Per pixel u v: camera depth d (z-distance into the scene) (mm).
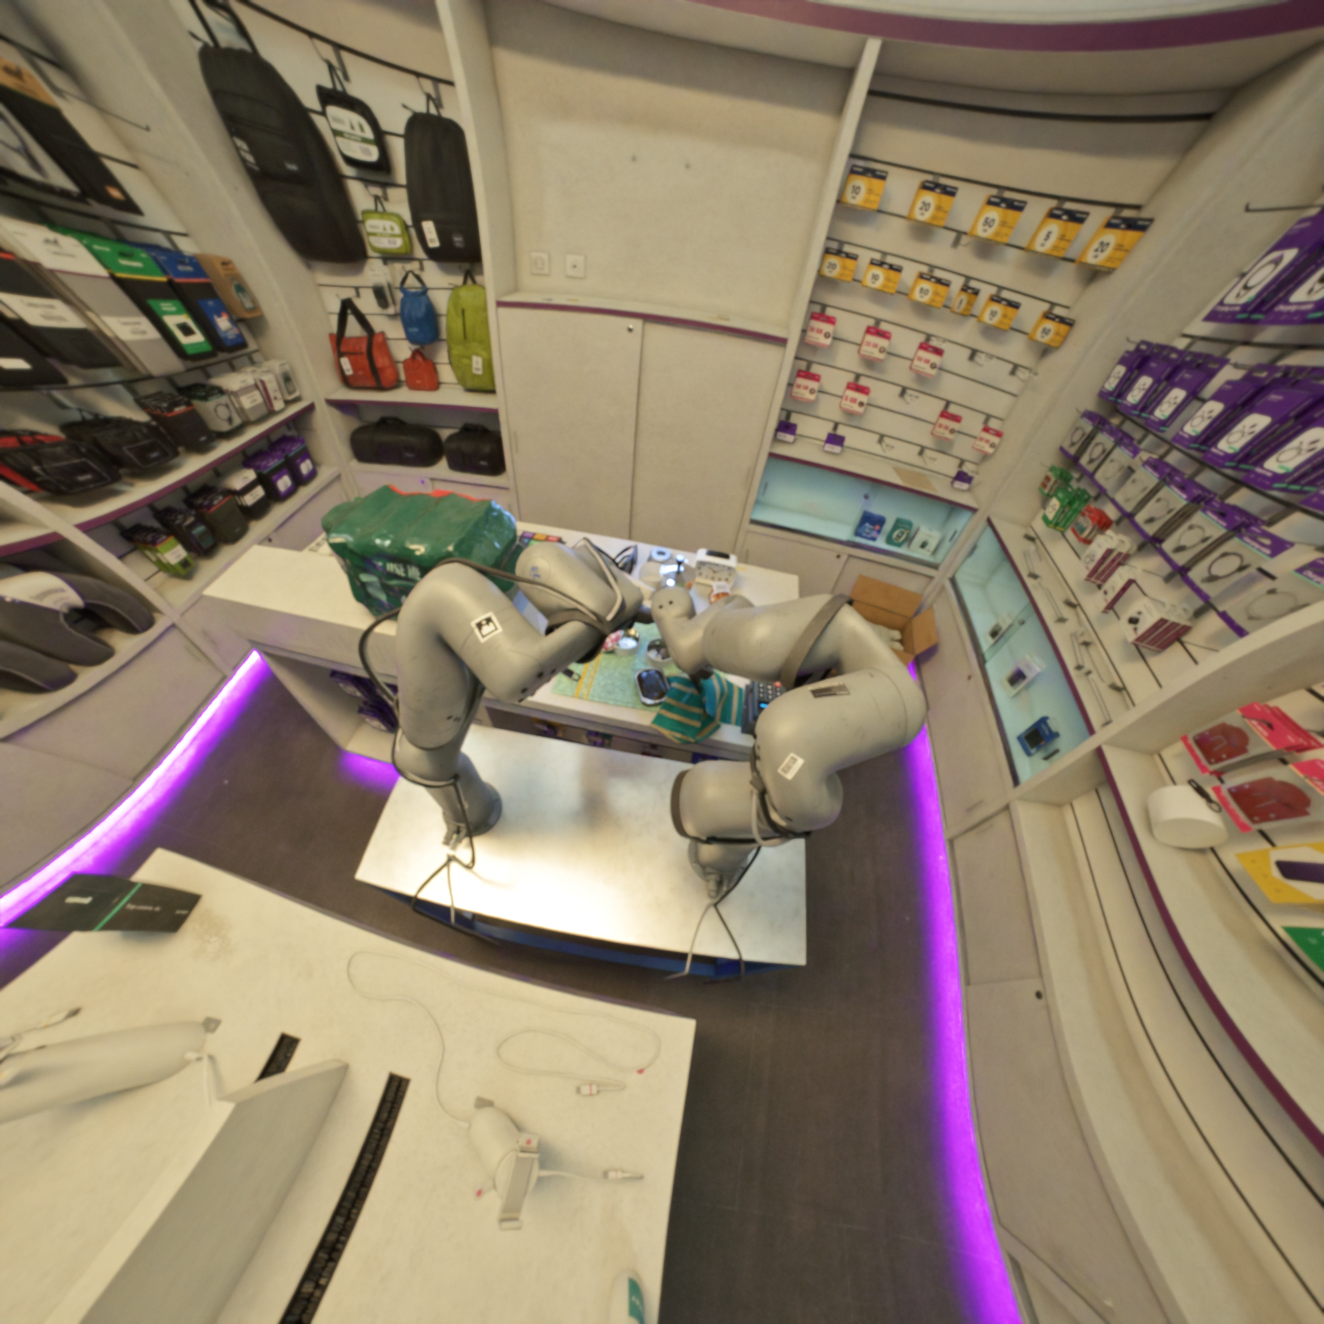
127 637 1336
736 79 1081
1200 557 966
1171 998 900
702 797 525
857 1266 985
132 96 1201
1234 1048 804
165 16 1209
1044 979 1060
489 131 1160
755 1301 933
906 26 896
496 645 444
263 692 1855
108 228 1252
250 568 1017
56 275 1095
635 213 1365
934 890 1695
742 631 458
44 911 498
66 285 1107
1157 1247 758
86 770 1266
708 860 808
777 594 1381
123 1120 480
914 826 1864
